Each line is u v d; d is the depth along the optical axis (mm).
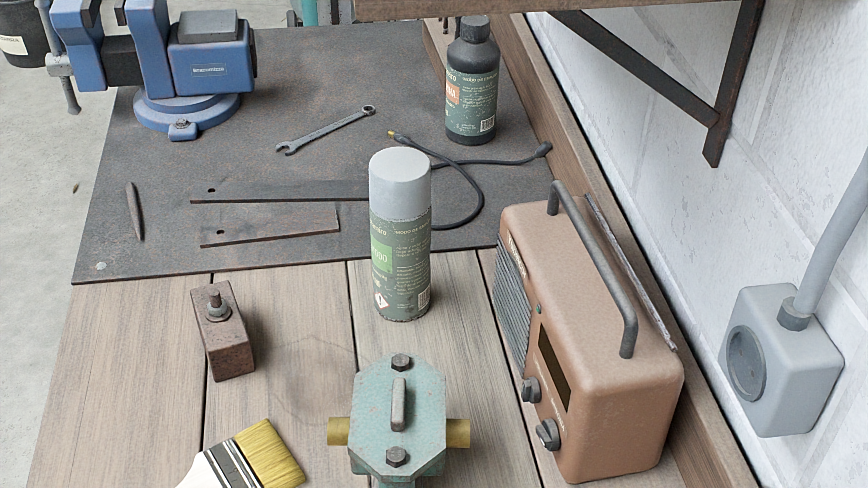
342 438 773
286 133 1253
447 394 901
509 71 1399
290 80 1366
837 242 566
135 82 1242
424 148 1213
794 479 688
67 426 863
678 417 821
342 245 1068
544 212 892
